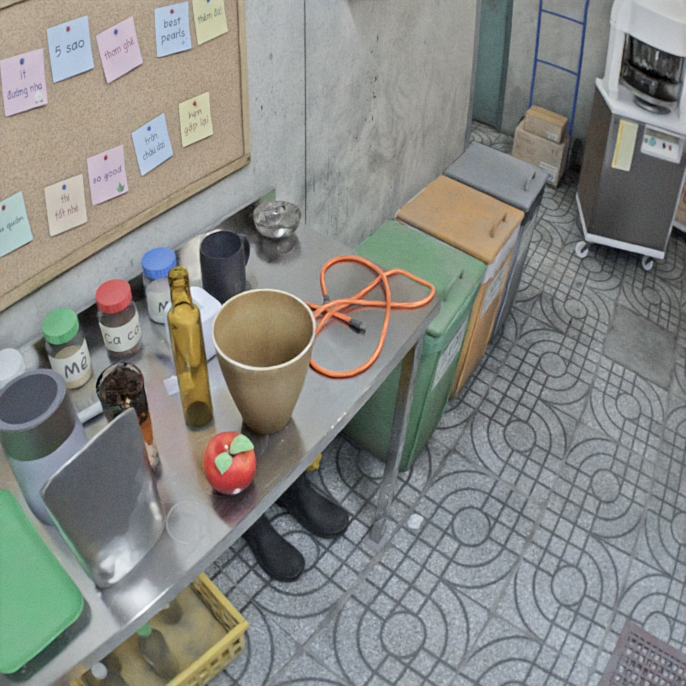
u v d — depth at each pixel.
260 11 1.071
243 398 0.717
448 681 1.045
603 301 2.182
